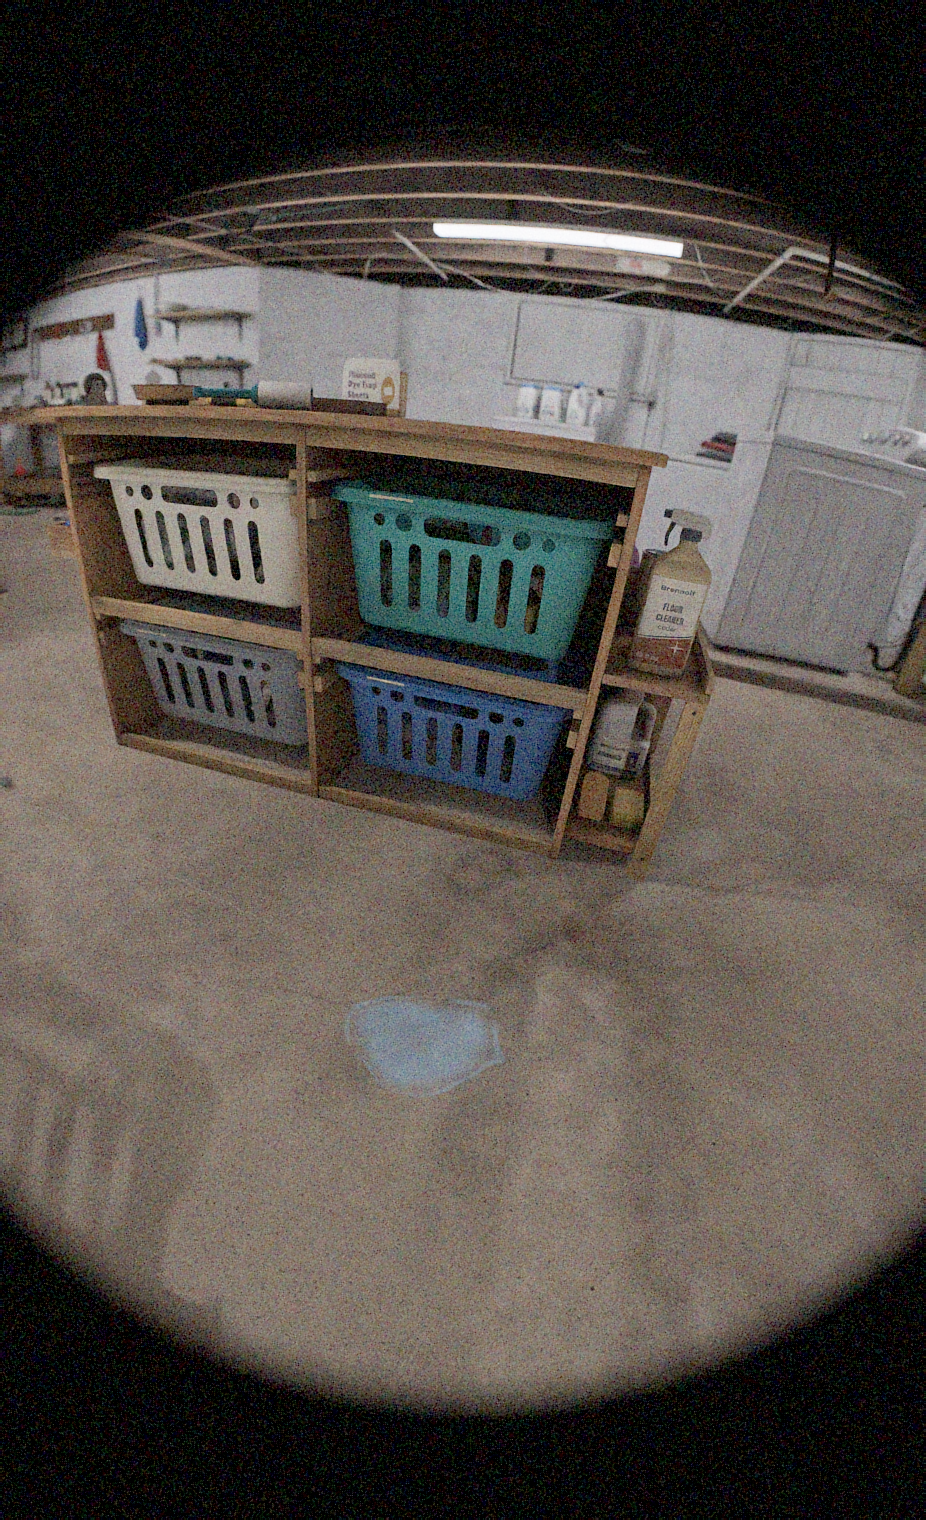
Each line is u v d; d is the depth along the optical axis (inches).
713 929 46.01
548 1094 33.02
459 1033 35.89
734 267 100.79
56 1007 33.30
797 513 85.70
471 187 82.08
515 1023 36.96
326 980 38.13
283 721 54.84
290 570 47.02
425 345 169.21
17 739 57.86
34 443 179.15
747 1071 35.25
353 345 163.99
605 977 40.88
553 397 141.55
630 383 155.01
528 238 97.96
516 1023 36.97
